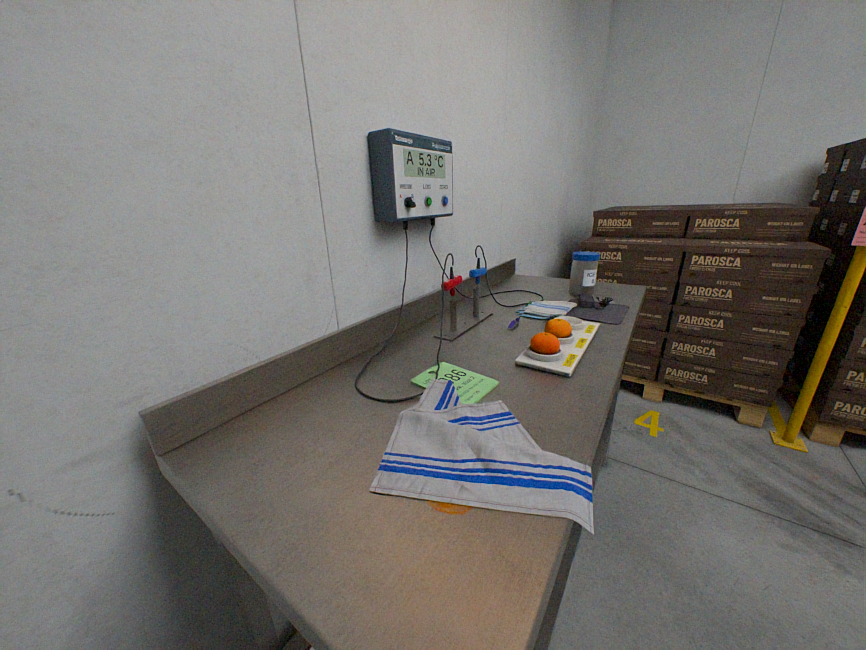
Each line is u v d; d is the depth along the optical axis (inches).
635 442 68.51
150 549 23.25
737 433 69.71
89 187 17.95
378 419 23.00
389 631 11.56
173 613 25.23
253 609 25.23
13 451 17.26
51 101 16.38
